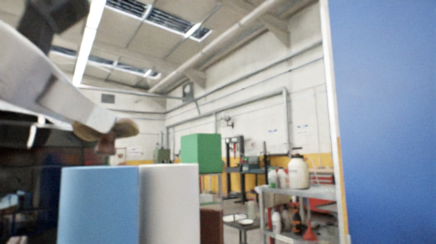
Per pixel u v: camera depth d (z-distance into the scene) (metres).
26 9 0.216
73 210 0.404
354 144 0.574
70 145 1.751
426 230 0.457
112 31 7.387
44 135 1.658
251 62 7.308
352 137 0.579
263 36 6.932
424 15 0.476
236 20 6.515
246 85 7.447
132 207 0.451
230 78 8.155
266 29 6.800
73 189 0.409
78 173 0.412
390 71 0.520
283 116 6.177
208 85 9.315
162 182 0.500
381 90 0.532
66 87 0.186
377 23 0.546
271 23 5.816
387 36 0.528
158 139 12.445
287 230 2.049
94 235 0.400
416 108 0.479
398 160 0.499
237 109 7.725
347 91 0.595
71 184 0.412
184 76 10.276
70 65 10.089
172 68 8.858
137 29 6.911
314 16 5.561
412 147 0.481
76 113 0.191
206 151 5.359
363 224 0.549
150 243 0.488
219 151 5.528
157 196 0.497
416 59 0.483
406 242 0.482
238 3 5.417
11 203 1.475
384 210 0.516
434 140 0.454
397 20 0.514
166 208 0.493
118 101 11.641
